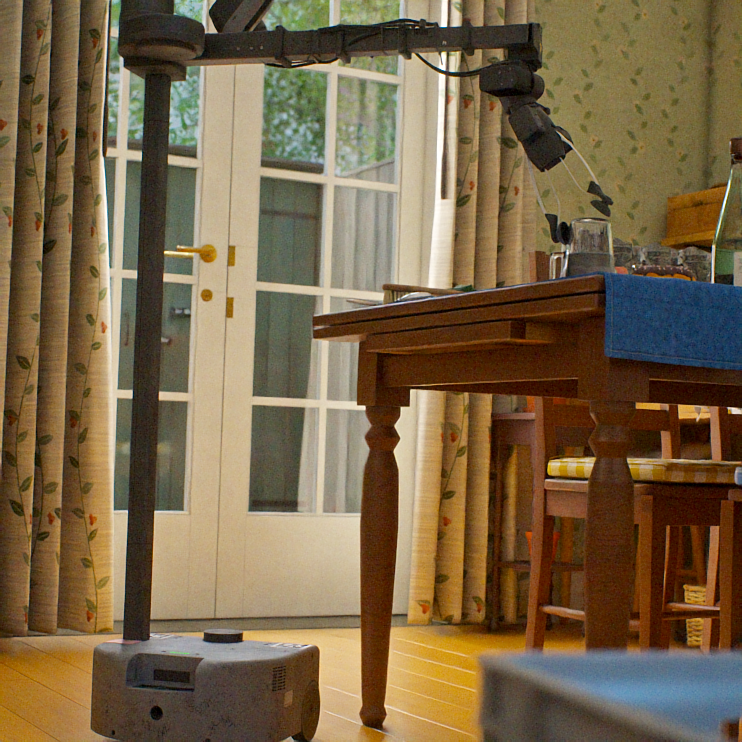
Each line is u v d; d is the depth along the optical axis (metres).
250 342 4.516
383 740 2.688
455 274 4.470
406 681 3.392
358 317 2.744
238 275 4.502
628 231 4.899
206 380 4.448
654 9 4.966
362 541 2.844
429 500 4.349
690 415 4.175
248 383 4.511
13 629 3.801
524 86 2.536
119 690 2.478
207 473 4.444
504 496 4.483
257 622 4.415
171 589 4.385
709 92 5.069
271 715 2.490
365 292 4.710
